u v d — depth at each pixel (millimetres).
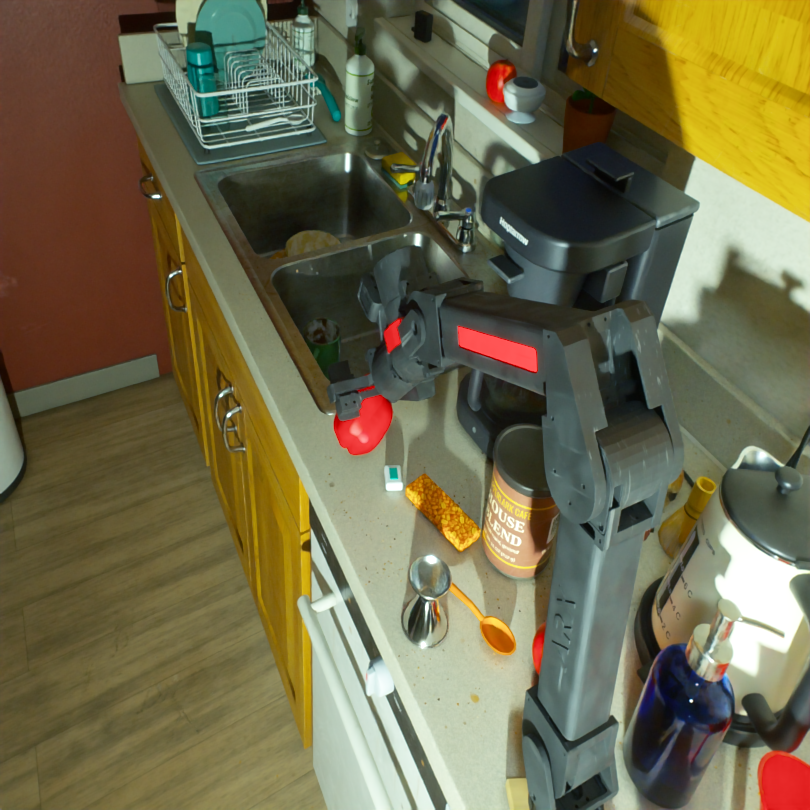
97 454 2367
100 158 2186
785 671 770
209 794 1673
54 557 2089
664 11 681
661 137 1264
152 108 1885
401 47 1703
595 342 520
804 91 584
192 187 1618
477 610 883
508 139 1397
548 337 504
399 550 961
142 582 2043
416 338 716
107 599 2002
